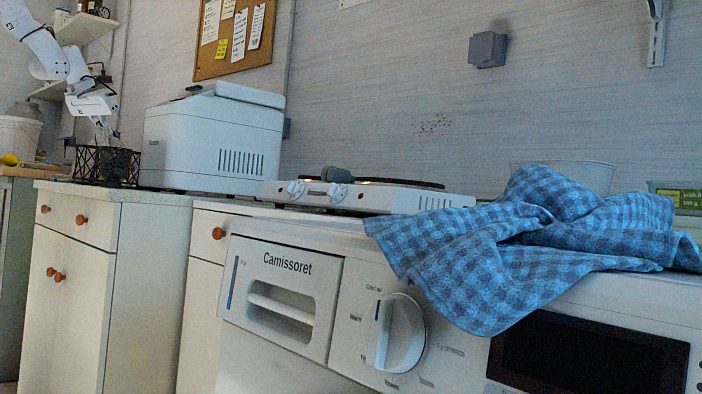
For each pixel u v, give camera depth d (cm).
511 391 36.7
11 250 238.6
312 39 179.0
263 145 156.8
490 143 123.4
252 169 155.4
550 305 35.7
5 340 238.8
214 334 128.0
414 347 41.9
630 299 32.1
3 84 415.8
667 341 30.2
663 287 31.3
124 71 319.7
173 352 142.5
